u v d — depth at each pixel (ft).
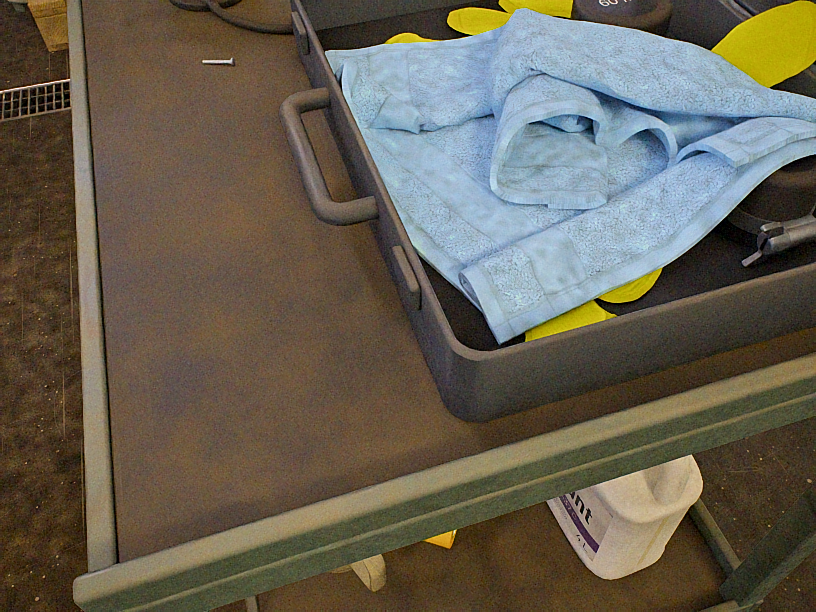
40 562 3.860
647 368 1.273
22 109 6.546
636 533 2.420
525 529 2.895
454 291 1.381
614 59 1.511
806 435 4.244
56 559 3.868
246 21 2.074
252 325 1.406
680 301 1.157
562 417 1.259
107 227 1.592
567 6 2.044
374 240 1.548
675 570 2.780
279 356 1.356
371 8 2.017
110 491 1.186
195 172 1.706
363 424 1.258
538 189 1.492
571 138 1.582
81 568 3.834
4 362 4.710
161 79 1.960
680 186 1.416
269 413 1.277
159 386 1.319
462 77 1.797
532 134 1.611
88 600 1.014
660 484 2.269
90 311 1.431
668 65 1.487
